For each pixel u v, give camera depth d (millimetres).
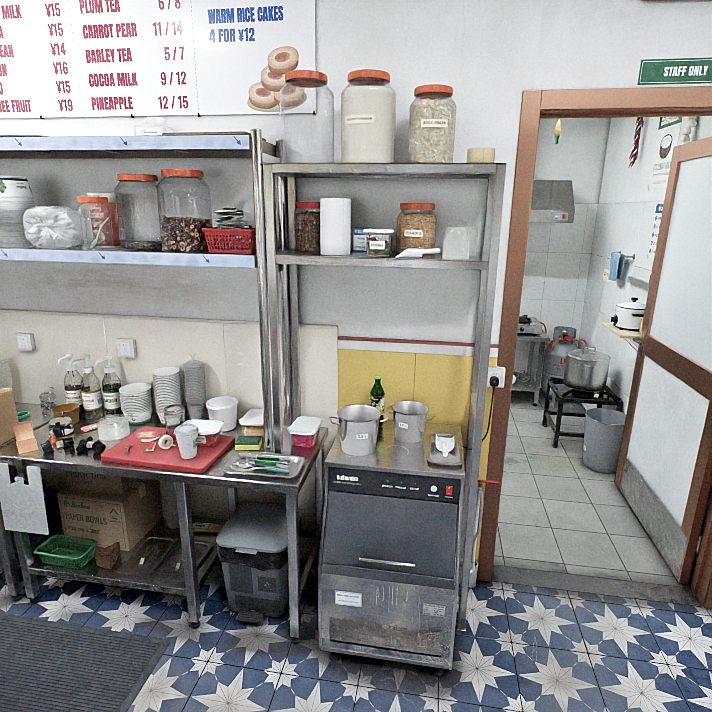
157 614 2167
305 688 1841
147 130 1938
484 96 1832
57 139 1809
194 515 2559
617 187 4019
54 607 2197
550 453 3661
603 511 2958
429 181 1943
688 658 1987
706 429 2218
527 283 4765
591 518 2889
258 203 1755
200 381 2239
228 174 2062
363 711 1760
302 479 1859
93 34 1988
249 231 1810
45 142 1819
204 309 2245
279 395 1948
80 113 2084
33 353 2449
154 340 2320
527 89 1804
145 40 1963
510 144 1862
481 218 1949
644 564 2516
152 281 2249
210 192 1945
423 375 2155
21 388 2518
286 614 2176
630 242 3660
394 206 1990
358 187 1992
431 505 1802
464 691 1838
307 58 1886
